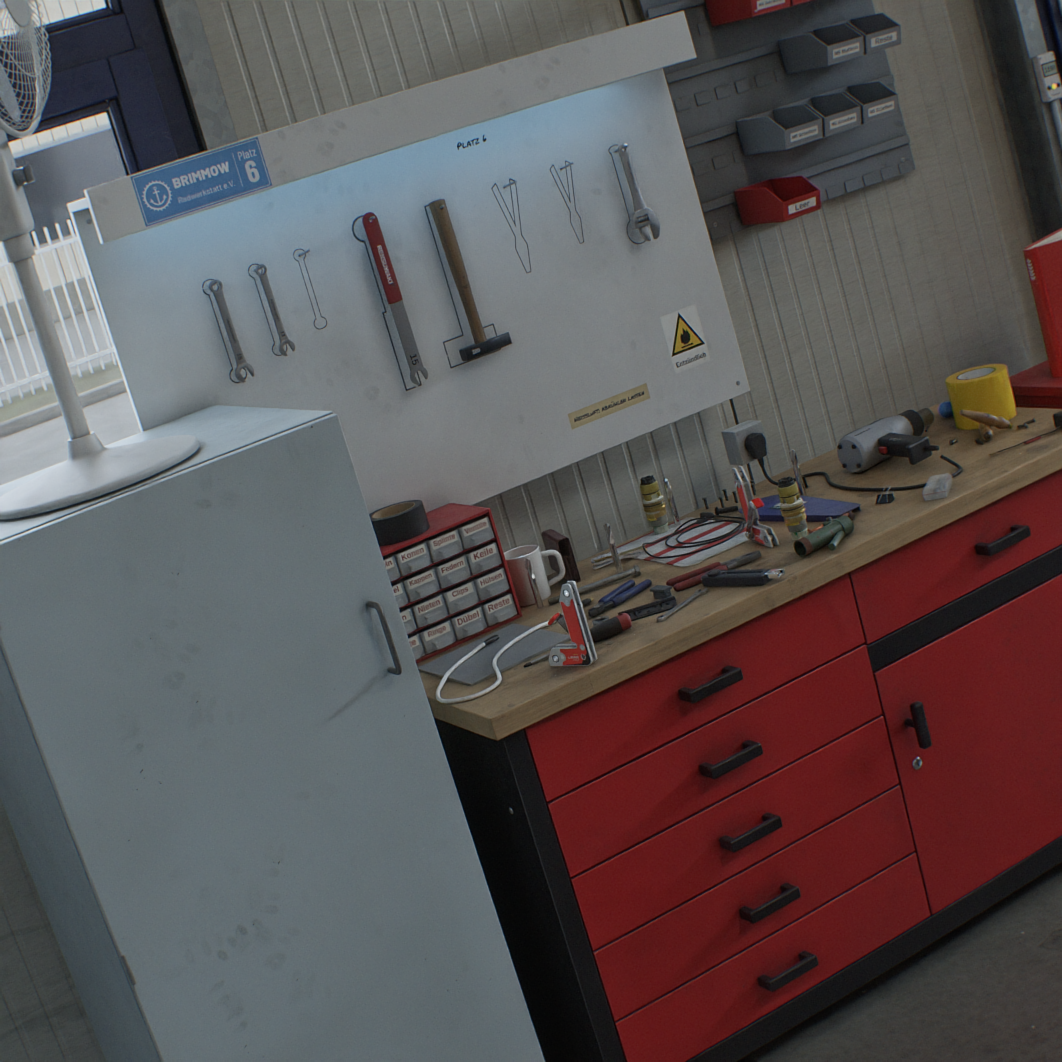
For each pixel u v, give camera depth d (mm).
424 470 3606
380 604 2965
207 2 3490
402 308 3516
